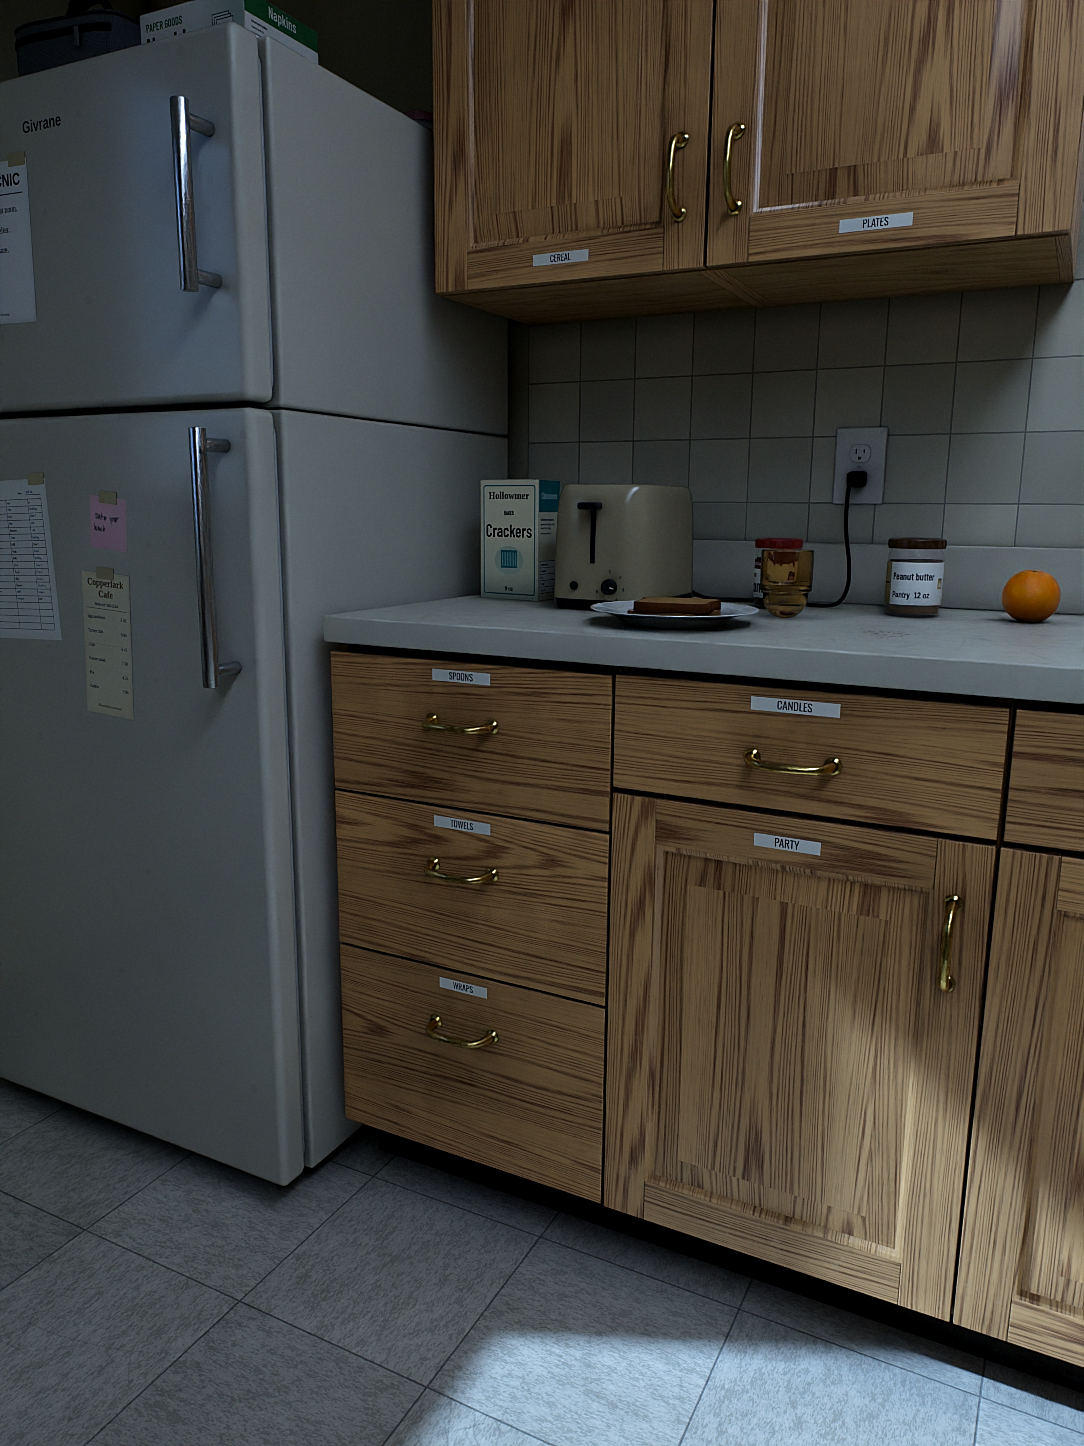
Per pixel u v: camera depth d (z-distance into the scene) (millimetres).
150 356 1428
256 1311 1404
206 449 1351
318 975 1614
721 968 1313
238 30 1285
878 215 1345
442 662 1425
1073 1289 1184
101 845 1650
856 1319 1399
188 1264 1490
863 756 1185
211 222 1341
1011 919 1141
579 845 1375
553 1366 1319
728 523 1830
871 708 1171
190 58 1312
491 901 1456
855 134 1342
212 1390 1279
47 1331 1367
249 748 1469
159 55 1334
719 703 1253
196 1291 1439
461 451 1831
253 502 1393
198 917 1576
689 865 1314
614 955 1380
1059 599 1458
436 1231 1562
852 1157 1276
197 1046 1628
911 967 1208
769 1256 1351
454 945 1499
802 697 1205
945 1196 1229
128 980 1677
